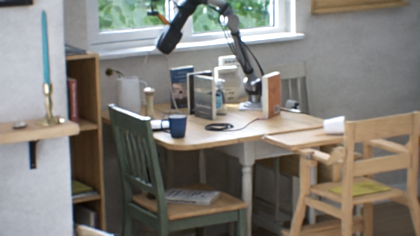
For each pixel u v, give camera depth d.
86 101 5.634
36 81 3.676
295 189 5.958
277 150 5.411
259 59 6.316
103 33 5.955
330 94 6.580
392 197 4.969
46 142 3.725
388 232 6.317
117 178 6.016
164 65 6.043
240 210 5.265
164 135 5.300
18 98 3.656
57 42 3.689
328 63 6.540
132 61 5.951
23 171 3.703
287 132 5.301
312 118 5.589
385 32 6.698
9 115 3.651
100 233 3.827
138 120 5.057
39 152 3.719
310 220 5.576
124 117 5.182
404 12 6.741
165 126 5.450
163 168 6.137
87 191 5.612
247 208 5.379
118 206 6.044
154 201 5.337
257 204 6.056
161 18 5.561
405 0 6.731
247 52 6.273
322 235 5.249
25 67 3.651
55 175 3.759
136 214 5.328
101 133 5.559
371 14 6.630
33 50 3.655
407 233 6.293
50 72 3.694
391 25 6.711
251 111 5.781
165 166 6.141
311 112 6.416
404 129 4.889
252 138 5.261
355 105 6.677
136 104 5.632
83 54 5.449
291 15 6.410
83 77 5.632
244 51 5.761
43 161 3.731
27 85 3.664
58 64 3.703
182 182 6.206
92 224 5.643
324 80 6.545
